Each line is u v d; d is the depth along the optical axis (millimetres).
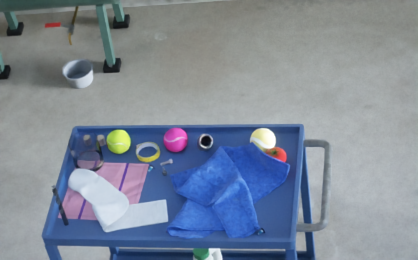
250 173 2783
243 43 4435
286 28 4470
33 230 3825
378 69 4208
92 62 4478
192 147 2888
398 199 3700
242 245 2607
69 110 4276
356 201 3721
